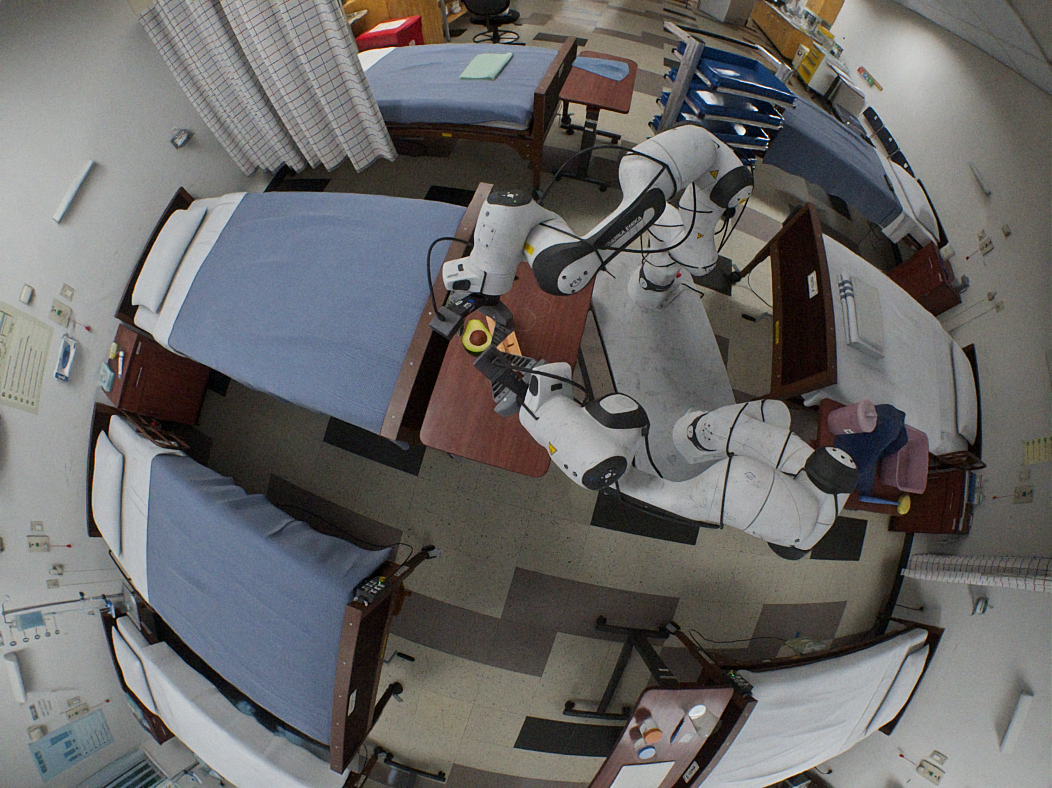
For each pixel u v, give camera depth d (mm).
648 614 1532
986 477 774
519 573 1590
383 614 1028
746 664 1035
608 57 1546
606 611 1541
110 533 791
